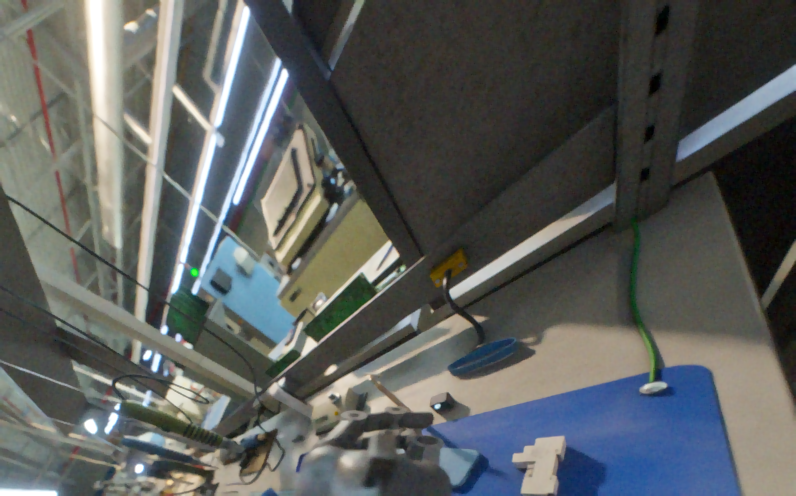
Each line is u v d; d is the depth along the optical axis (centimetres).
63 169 560.8
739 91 24.7
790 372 41.9
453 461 34.0
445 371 43.0
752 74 23.8
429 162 32.5
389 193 36.0
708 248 24.1
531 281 37.3
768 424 18.0
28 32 353.4
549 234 38.1
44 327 61.3
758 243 37.7
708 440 19.6
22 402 853.2
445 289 37.1
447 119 29.1
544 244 38.3
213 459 166.8
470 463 32.1
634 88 21.7
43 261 636.6
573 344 29.6
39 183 455.4
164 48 233.9
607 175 27.5
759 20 21.6
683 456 20.2
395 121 29.8
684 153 28.7
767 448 17.7
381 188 35.2
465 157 31.6
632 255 28.6
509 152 30.6
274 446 90.2
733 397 19.6
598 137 25.3
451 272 37.7
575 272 32.8
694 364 21.8
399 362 53.9
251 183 1007.7
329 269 184.3
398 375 52.3
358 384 63.1
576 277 32.5
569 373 28.8
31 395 70.6
